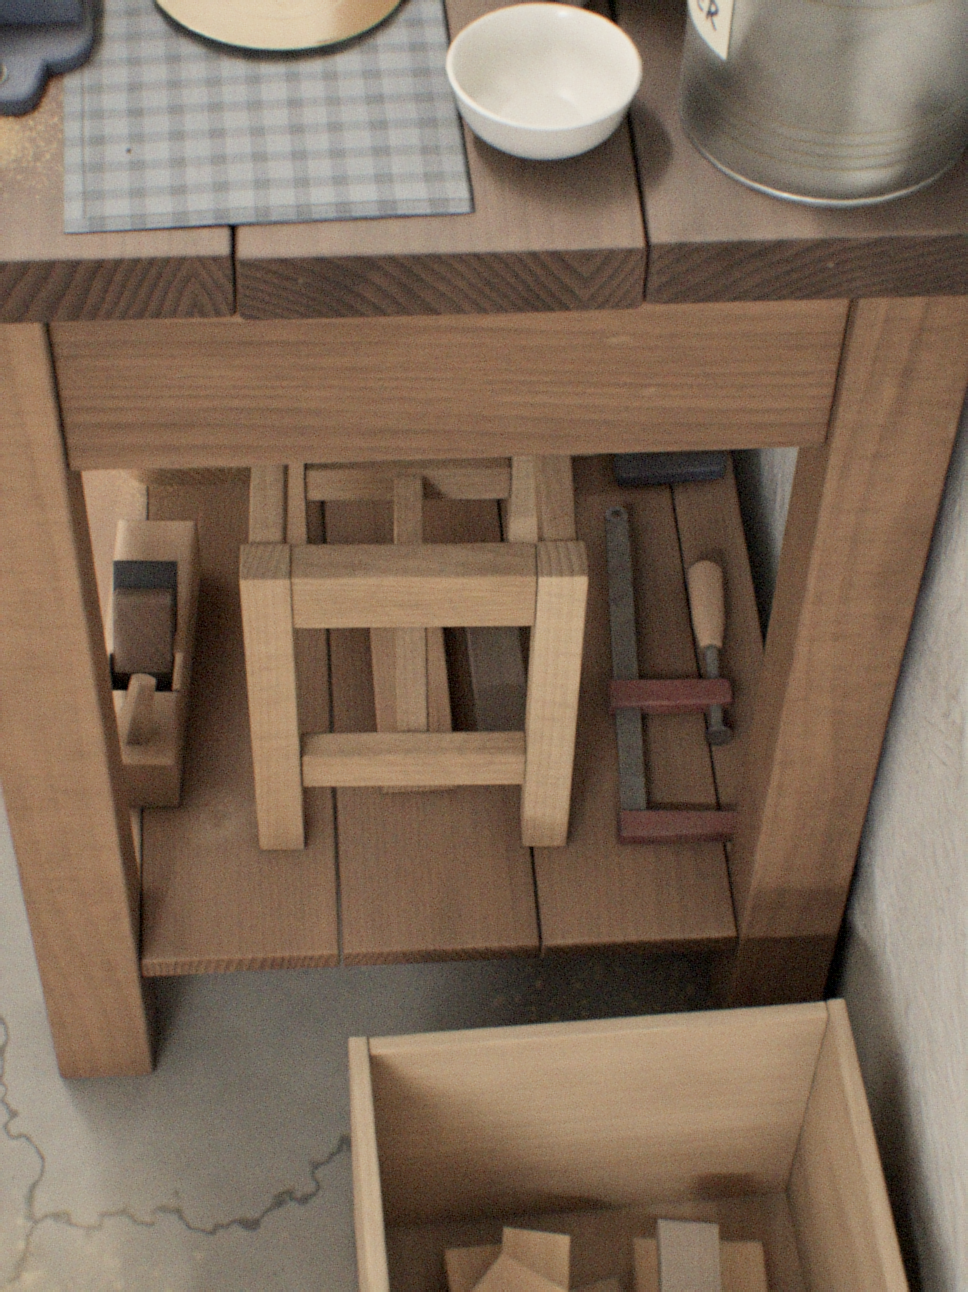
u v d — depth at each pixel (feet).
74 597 4.945
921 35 3.983
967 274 4.268
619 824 6.202
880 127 4.107
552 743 5.890
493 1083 5.602
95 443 4.671
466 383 4.618
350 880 6.135
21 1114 6.280
